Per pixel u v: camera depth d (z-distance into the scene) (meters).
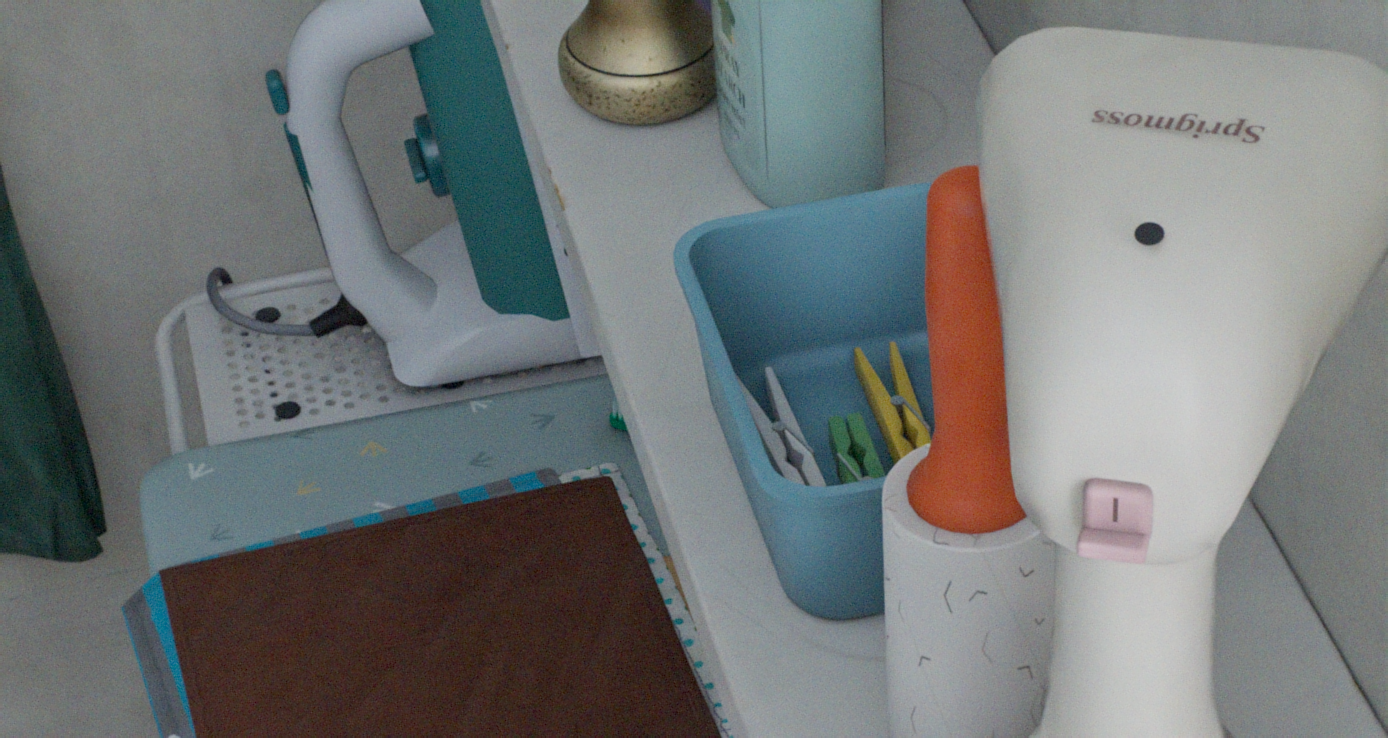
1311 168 0.769
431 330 1.783
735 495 1.111
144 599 1.632
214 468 1.706
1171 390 0.730
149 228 2.009
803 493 1.012
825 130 1.209
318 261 2.051
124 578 2.160
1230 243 0.748
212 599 1.617
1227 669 1.031
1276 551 1.074
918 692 0.966
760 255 1.136
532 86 1.322
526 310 1.769
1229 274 0.744
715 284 1.136
